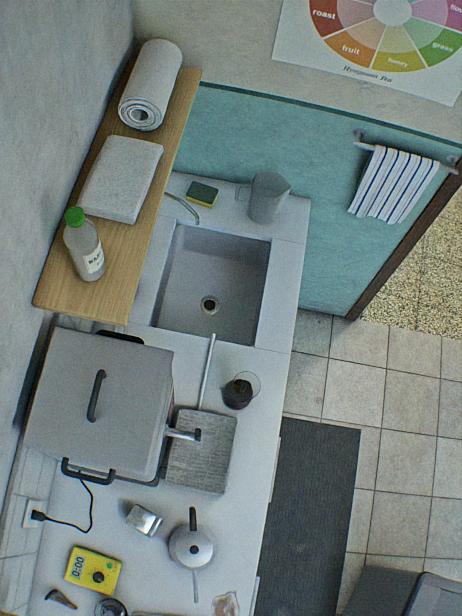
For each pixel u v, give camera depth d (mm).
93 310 1009
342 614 2071
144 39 1272
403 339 2635
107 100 1205
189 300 1820
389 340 2623
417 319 2689
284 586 2100
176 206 1730
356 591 2070
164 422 1188
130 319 1559
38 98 808
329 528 2224
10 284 880
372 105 1366
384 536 2234
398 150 1449
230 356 1551
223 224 1724
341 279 2299
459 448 2438
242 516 1374
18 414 1029
